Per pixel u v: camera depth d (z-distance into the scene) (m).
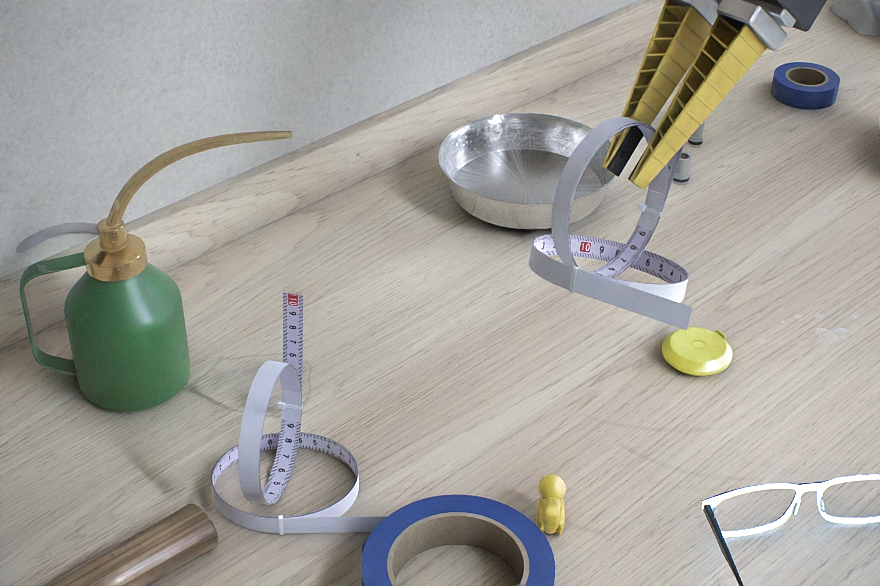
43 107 0.921
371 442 0.894
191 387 0.938
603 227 1.107
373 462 0.879
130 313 0.877
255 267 1.057
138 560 0.778
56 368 0.917
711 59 0.739
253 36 1.024
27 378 0.945
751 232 1.103
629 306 0.721
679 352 0.953
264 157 1.088
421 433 0.902
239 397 0.930
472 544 0.818
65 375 0.948
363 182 1.161
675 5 0.776
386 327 0.996
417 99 1.179
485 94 1.228
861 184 1.165
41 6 0.886
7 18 0.873
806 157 1.202
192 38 0.985
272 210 1.101
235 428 0.904
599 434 0.902
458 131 1.153
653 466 0.878
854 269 1.061
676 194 1.149
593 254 0.809
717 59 0.757
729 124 1.250
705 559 0.812
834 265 1.065
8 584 0.792
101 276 0.871
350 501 0.843
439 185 1.158
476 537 0.814
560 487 0.820
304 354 0.969
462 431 0.904
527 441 0.896
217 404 0.924
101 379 0.899
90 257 0.872
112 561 0.775
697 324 1.002
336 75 1.104
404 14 1.129
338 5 1.072
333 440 0.876
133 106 0.974
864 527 0.835
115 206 0.860
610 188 1.156
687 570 0.805
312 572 0.802
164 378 0.911
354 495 0.847
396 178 1.167
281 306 1.016
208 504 0.847
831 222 1.116
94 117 0.955
